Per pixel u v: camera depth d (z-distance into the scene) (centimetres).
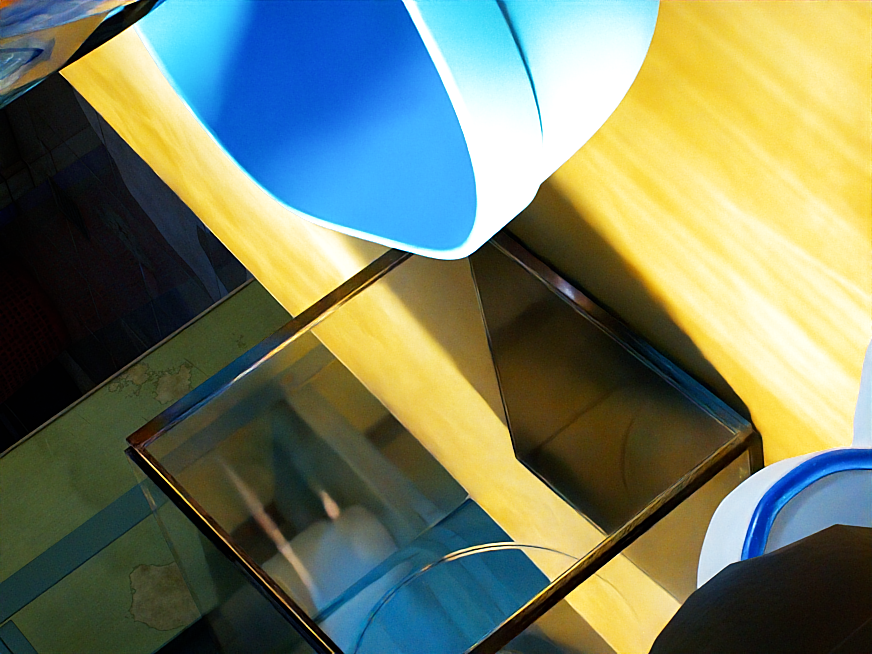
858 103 25.7
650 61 29.3
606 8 24.7
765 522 20.9
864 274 28.0
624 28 25.1
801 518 21.1
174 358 224.4
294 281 49.8
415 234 27.7
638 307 34.6
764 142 28.1
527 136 24.5
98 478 217.2
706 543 21.8
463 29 23.4
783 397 32.2
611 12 24.8
